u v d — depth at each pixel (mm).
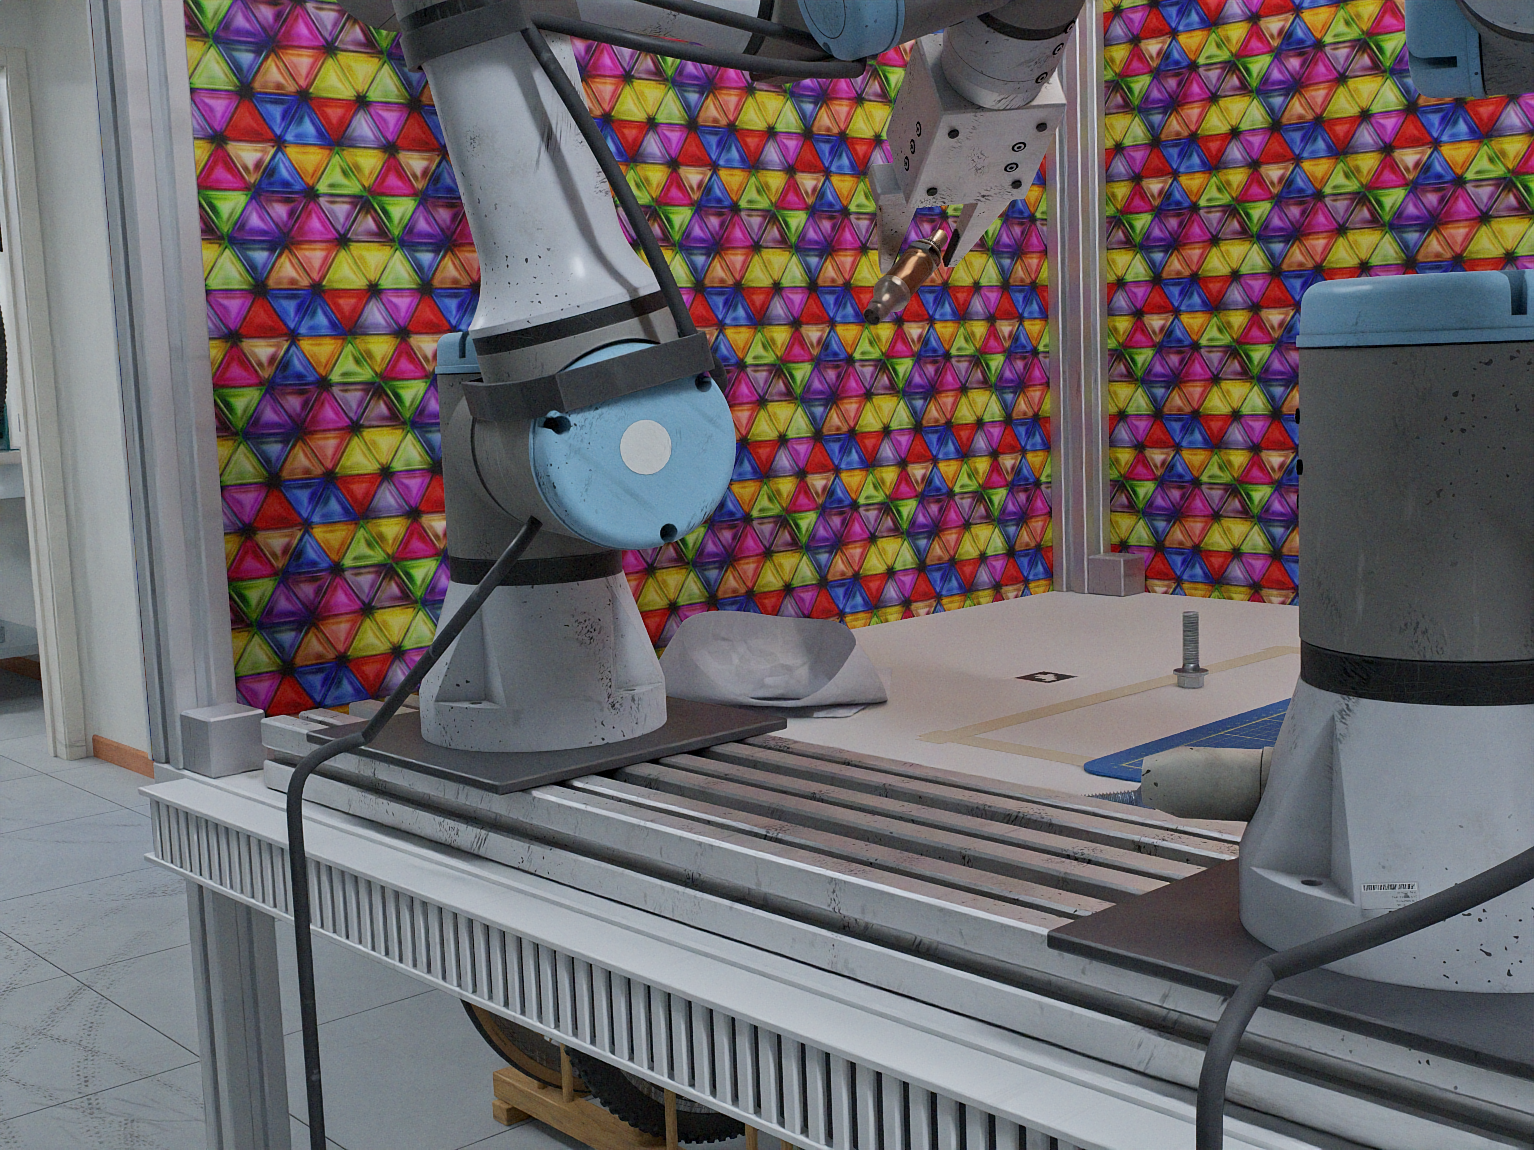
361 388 1180
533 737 872
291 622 1157
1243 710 1126
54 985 3390
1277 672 1247
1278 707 1119
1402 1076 506
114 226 1052
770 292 1422
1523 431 503
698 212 1366
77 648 5367
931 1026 626
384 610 1203
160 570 1059
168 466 1053
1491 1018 492
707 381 774
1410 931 480
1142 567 1654
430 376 1215
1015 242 1622
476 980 789
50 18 5061
